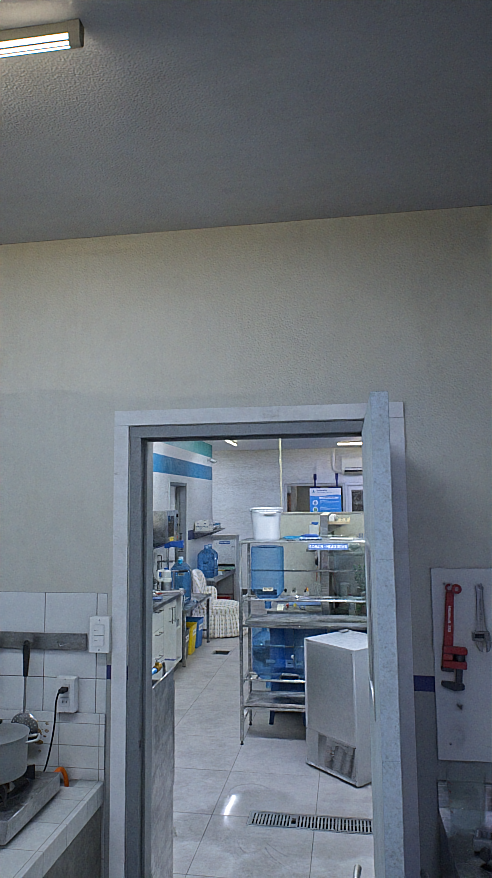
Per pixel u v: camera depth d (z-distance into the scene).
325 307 2.236
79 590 2.275
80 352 2.370
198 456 10.344
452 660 1.984
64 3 1.281
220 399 2.263
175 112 1.644
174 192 2.069
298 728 5.045
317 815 3.649
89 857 2.044
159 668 2.827
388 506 1.313
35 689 2.264
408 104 1.621
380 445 1.328
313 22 1.340
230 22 1.338
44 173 1.943
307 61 1.459
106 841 2.168
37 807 1.938
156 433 2.286
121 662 2.212
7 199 2.107
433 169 1.941
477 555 2.067
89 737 2.201
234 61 1.456
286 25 1.348
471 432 2.110
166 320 2.328
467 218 2.186
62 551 2.300
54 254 2.430
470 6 1.301
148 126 1.705
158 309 2.337
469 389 2.126
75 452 2.332
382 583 1.299
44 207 2.166
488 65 1.478
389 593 1.295
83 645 2.236
